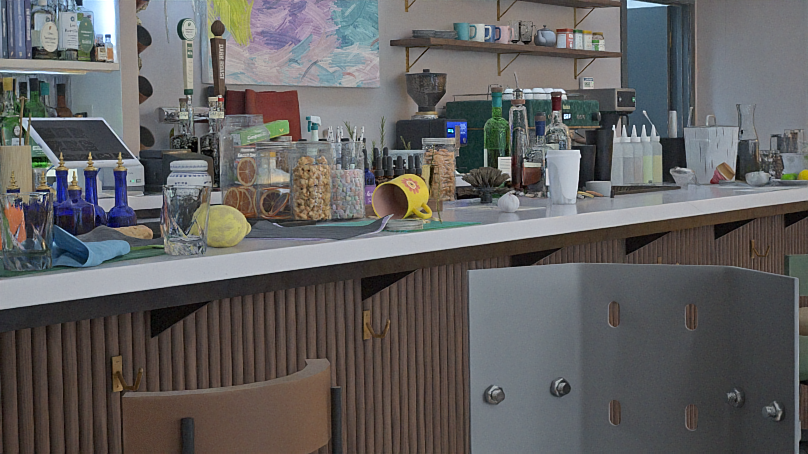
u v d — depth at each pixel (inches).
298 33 253.68
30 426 93.58
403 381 127.78
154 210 189.87
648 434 49.85
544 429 50.14
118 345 100.15
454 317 134.69
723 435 48.83
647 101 396.00
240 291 96.90
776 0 382.31
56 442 95.51
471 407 48.76
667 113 392.98
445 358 133.06
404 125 276.28
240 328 109.98
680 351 49.24
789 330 44.66
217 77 221.11
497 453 49.31
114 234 100.03
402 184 121.28
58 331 95.35
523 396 49.69
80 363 97.26
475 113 287.72
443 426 133.23
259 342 111.89
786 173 198.97
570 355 50.50
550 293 50.00
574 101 295.19
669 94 393.70
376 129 275.98
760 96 386.22
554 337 50.16
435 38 275.18
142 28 211.04
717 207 158.55
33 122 185.38
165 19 217.07
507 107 283.63
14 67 191.34
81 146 187.46
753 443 47.12
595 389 50.50
